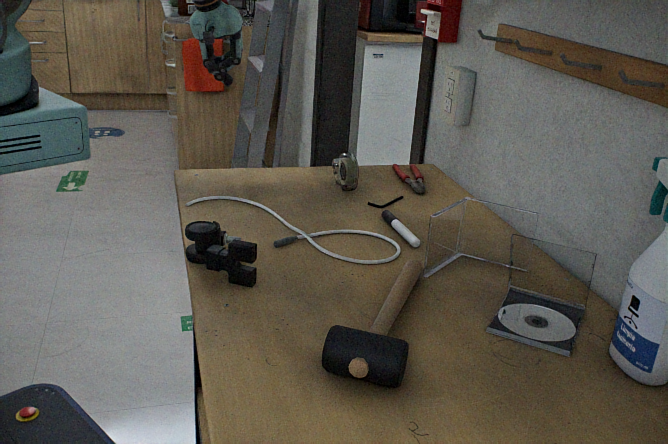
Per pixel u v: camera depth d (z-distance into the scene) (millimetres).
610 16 981
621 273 983
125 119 4817
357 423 700
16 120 871
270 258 1049
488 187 1361
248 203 1262
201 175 1392
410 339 857
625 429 718
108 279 2600
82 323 2299
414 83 3176
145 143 4301
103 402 1922
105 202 3330
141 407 1913
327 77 2628
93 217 3148
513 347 855
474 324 902
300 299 935
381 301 944
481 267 1067
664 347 769
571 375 805
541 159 1172
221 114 3382
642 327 780
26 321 2289
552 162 1140
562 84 1102
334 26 2556
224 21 1432
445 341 858
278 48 2771
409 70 3144
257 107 2846
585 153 1052
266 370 776
